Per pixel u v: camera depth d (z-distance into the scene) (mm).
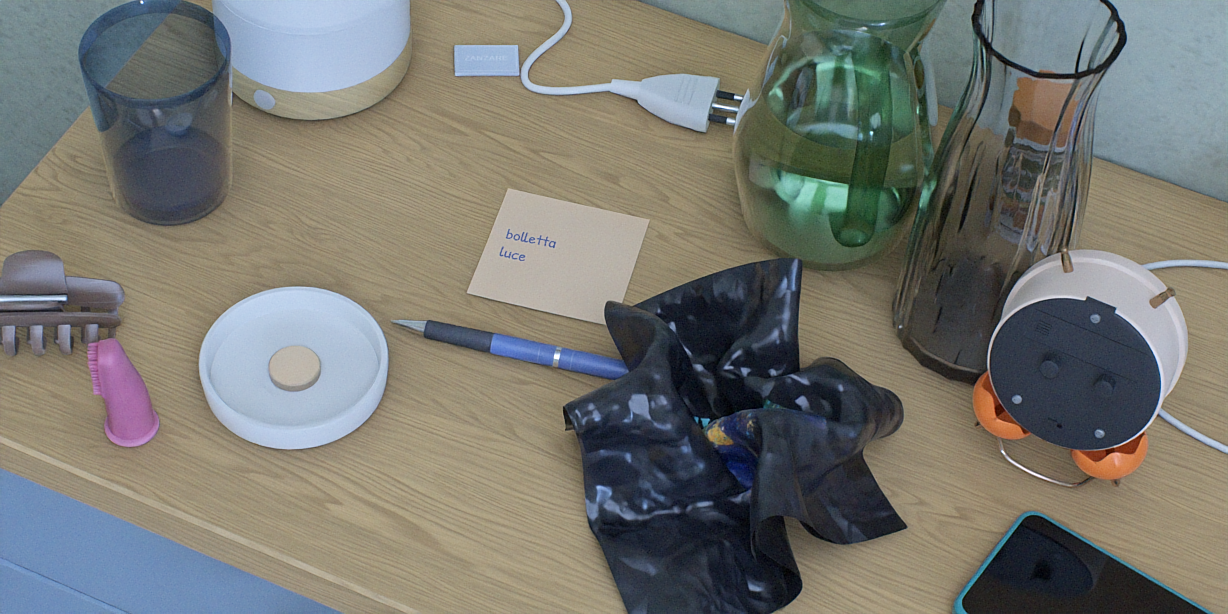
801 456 1059
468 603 1060
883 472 1120
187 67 1276
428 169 1235
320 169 1231
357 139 1247
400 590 1062
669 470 1078
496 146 1249
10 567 1249
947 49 1265
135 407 1091
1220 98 1210
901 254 1213
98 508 1111
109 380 1074
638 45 1306
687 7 1324
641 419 1060
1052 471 1126
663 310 1153
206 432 1115
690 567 1059
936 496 1113
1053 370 1055
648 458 1078
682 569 1058
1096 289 1047
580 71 1290
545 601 1063
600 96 1278
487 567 1073
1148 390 1048
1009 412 1083
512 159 1243
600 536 1079
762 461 1037
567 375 1149
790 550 1067
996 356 1072
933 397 1152
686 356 1123
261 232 1200
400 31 1244
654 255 1204
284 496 1093
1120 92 1235
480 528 1087
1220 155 1236
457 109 1265
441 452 1114
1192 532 1107
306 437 1101
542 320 1171
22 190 1210
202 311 1164
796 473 1062
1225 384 1167
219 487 1094
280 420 1114
